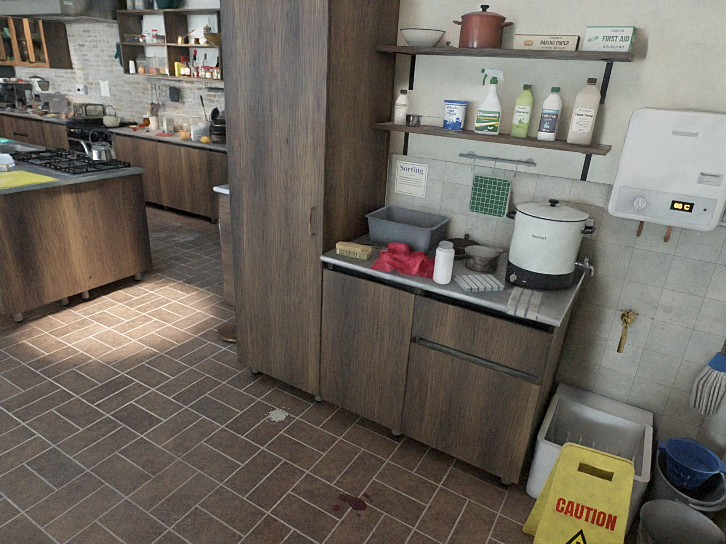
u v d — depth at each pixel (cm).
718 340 202.7
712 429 214.2
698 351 207.8
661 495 195.7
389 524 195.8
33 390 261.7
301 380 256.7
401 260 219.6
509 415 197.8
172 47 542.8
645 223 203.6
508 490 215.5
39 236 318.0
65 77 701.3
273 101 211.5
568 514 156.6
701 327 204.5
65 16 589.6
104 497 200.3
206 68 522.7
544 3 199.6
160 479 210.6
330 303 229.8
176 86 592.3
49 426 236.9
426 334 206.9
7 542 179.5
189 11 510.7
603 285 219.7
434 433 220.9
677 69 183.7
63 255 334.5
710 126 161.3
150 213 579.4
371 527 194.0
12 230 303.3
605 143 203.4
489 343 192.7
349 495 208.1
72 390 263.5
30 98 716.0
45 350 297.8
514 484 219.0
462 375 203.7
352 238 243.7
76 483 206.1
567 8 195.9
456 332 199.0
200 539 185.0
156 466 217.2
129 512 194.3
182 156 537.3
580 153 209.4
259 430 242.5
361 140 228.5
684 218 172.7
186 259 449.3
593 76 198.4
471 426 209.2
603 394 234.8
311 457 227.4
